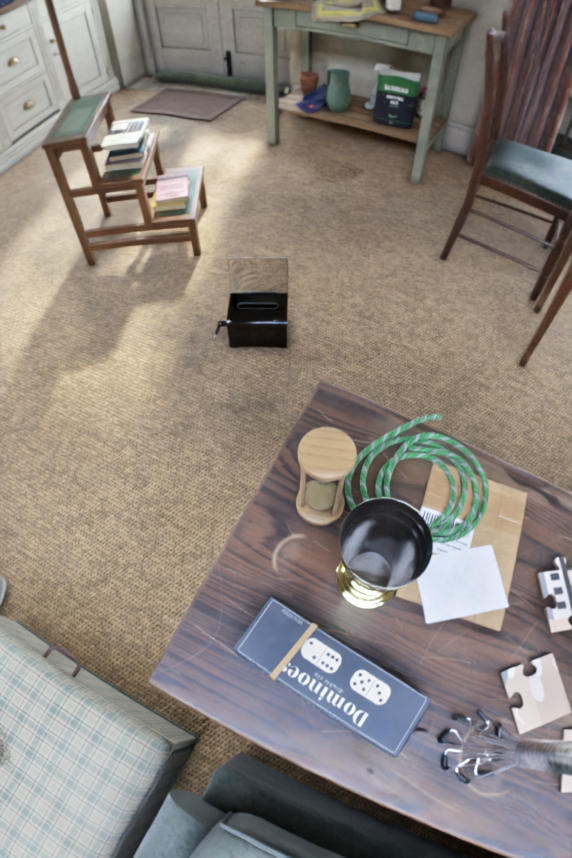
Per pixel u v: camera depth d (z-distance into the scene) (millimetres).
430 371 1690
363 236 1987
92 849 792
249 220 2044
